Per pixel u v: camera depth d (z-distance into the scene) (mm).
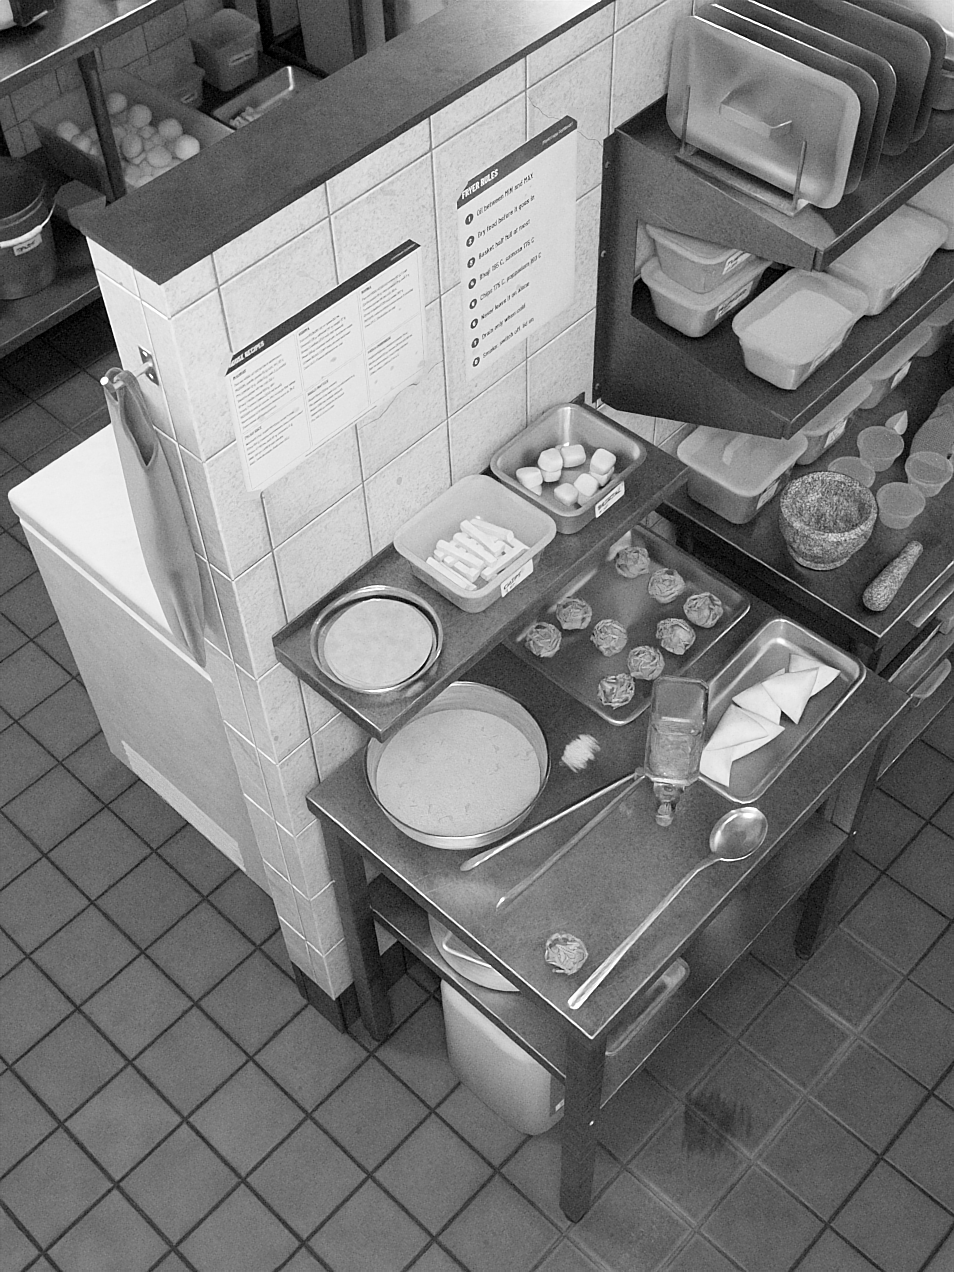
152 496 1626
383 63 1669
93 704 3090
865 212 1821
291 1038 2889
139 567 2503
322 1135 2773
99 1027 2916
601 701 2274
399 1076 2838
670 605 2406
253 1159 2749
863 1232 2639
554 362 2107
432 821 2111
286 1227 2676
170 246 1484
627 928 2065
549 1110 2684
